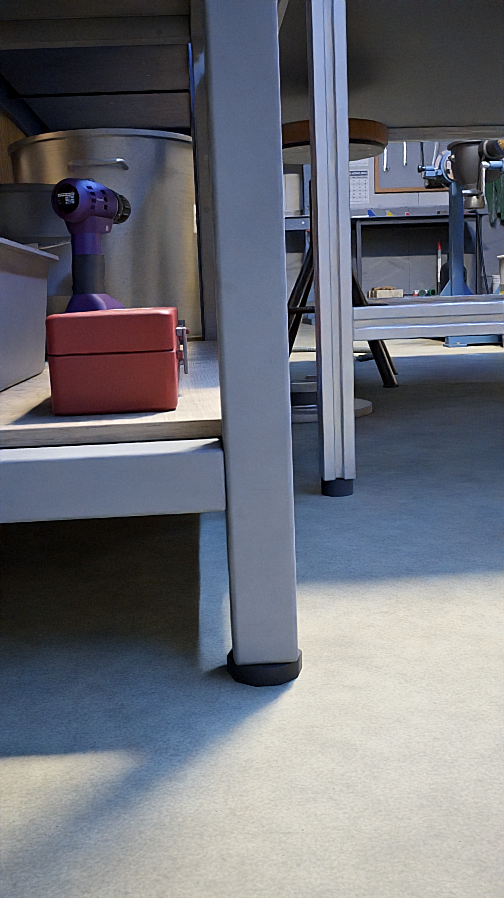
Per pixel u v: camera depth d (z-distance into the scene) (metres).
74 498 0.480
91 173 1.648
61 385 0.552
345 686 0.500
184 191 1.751
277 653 0.504
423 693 0.487
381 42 1.710
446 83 2.069
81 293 1.159
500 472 1.068
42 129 2.554
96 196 1.136
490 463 1.126
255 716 0.468
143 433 0.517
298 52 1.759
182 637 0.584
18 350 0.797
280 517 0.489
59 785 0.407
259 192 0.456
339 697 0.486
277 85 0.448
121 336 0.550
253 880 0.334
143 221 1.691
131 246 1.691
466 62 1.883
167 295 1.751
